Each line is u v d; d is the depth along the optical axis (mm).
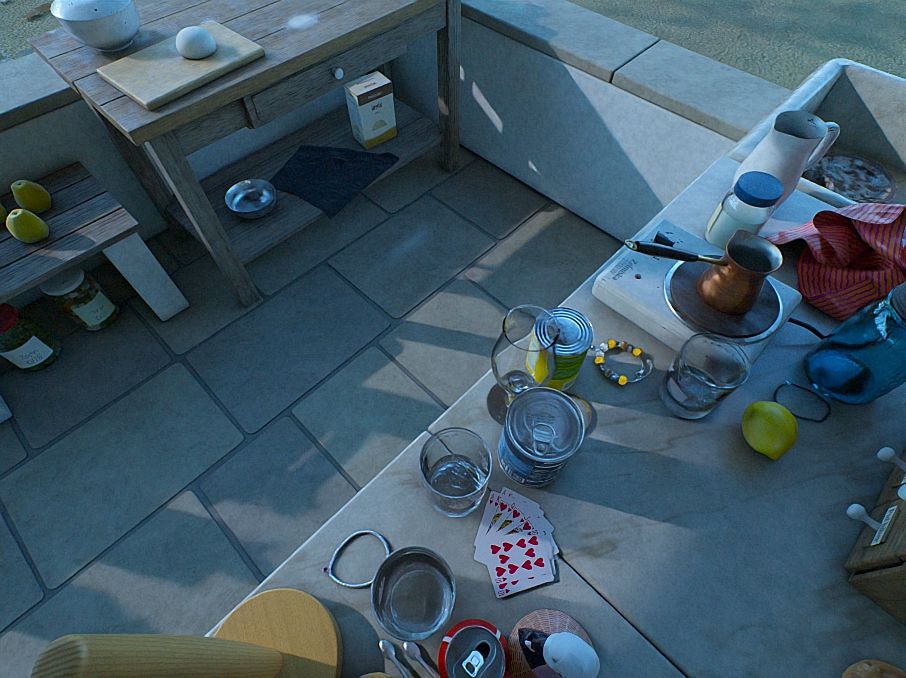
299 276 1973
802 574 574
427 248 2050
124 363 1752
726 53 2883
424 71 2289
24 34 3011
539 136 2033
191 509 1476
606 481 633
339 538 596
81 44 1423
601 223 2079
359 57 1573
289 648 515
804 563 581
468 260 2013
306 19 1505
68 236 1509
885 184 1162
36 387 1701
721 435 667
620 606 557
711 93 1565
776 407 625
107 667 251
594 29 1790
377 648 535
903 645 537
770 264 656
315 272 1980
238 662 394
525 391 574
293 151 2114
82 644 241
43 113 1584
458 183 2272
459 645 446
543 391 576
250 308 1882
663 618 550
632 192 1875
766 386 707
